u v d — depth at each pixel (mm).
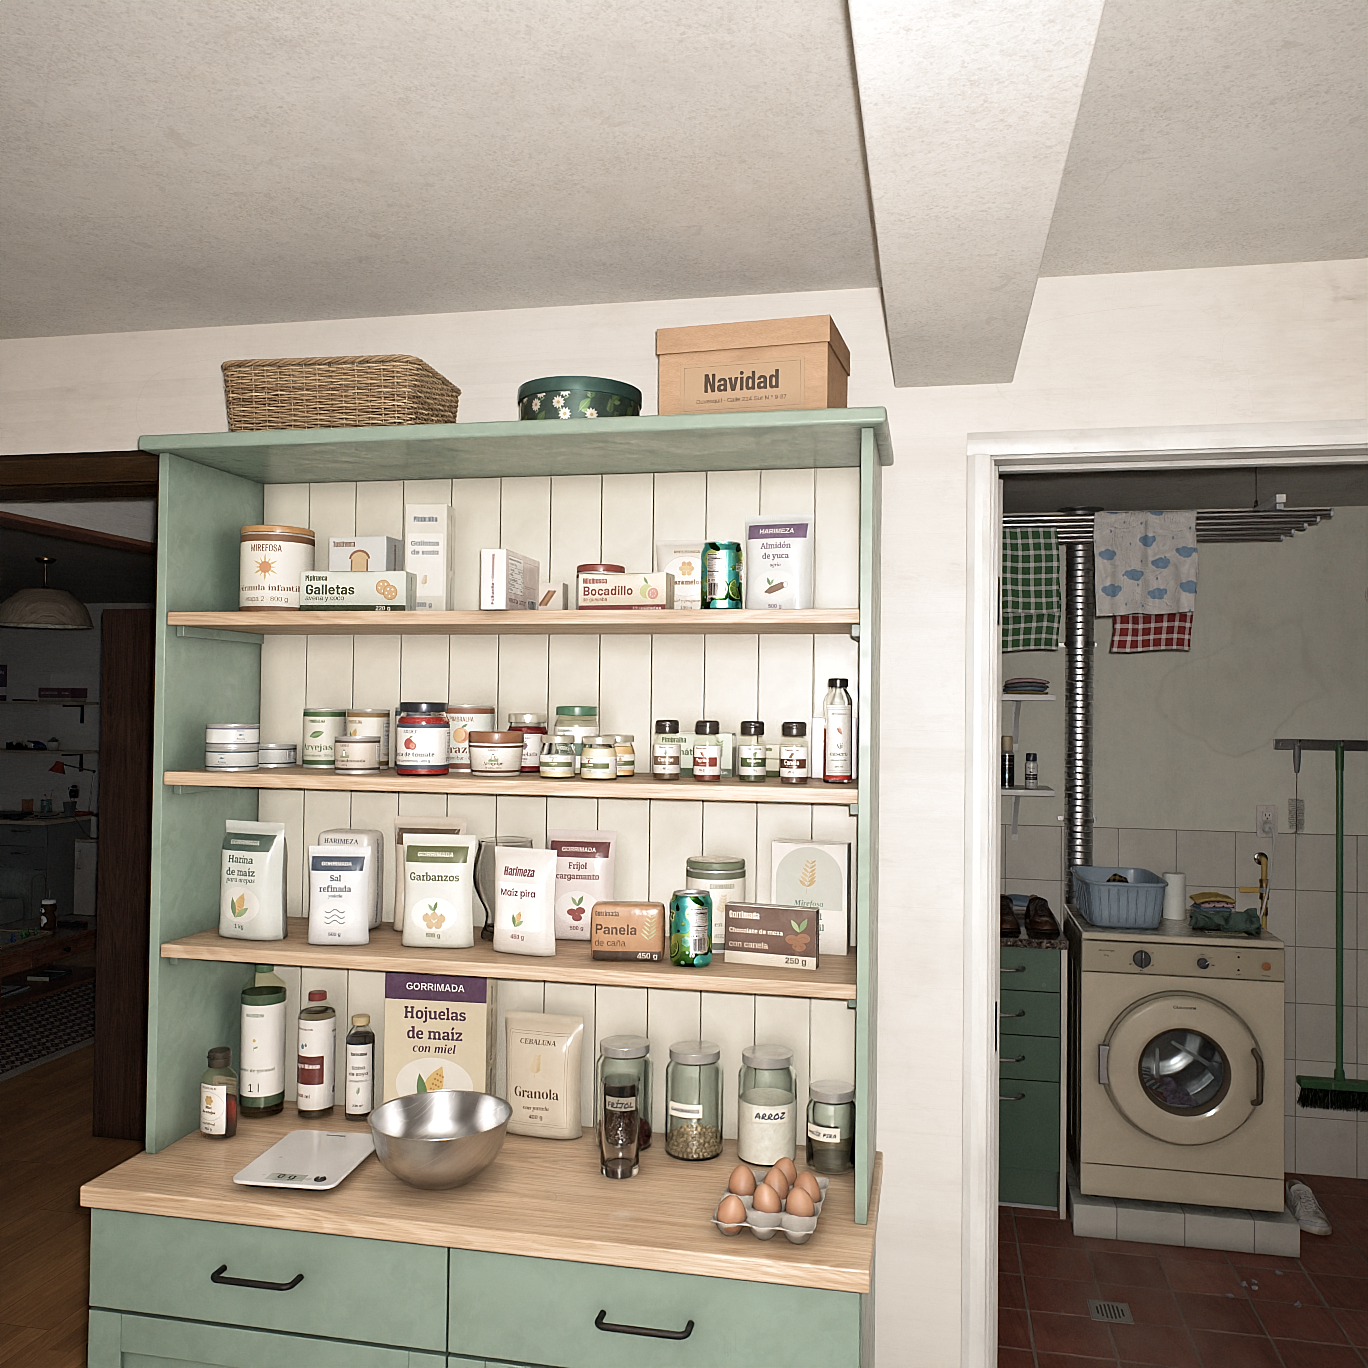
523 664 2149
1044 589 3321
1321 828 4207
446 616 1879
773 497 2062
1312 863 4211
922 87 1049
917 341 1781
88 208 1761
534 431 1820
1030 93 1057
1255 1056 3552
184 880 2032
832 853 1950
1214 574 4298
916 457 2037
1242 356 1934
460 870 1961
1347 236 1812
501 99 1428
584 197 1703
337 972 2210
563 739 1902
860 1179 1725
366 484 2219
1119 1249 3598
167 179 1659
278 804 2242
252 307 2199
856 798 1742
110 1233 1825
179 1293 1799
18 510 3466
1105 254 1895
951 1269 1996
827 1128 1902
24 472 2380
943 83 1041
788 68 1351
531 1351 1684
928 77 1032
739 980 1771
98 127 1510
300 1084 2131
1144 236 1821
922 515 2032
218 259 1960
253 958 1934
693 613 1797
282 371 1957
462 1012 2084
